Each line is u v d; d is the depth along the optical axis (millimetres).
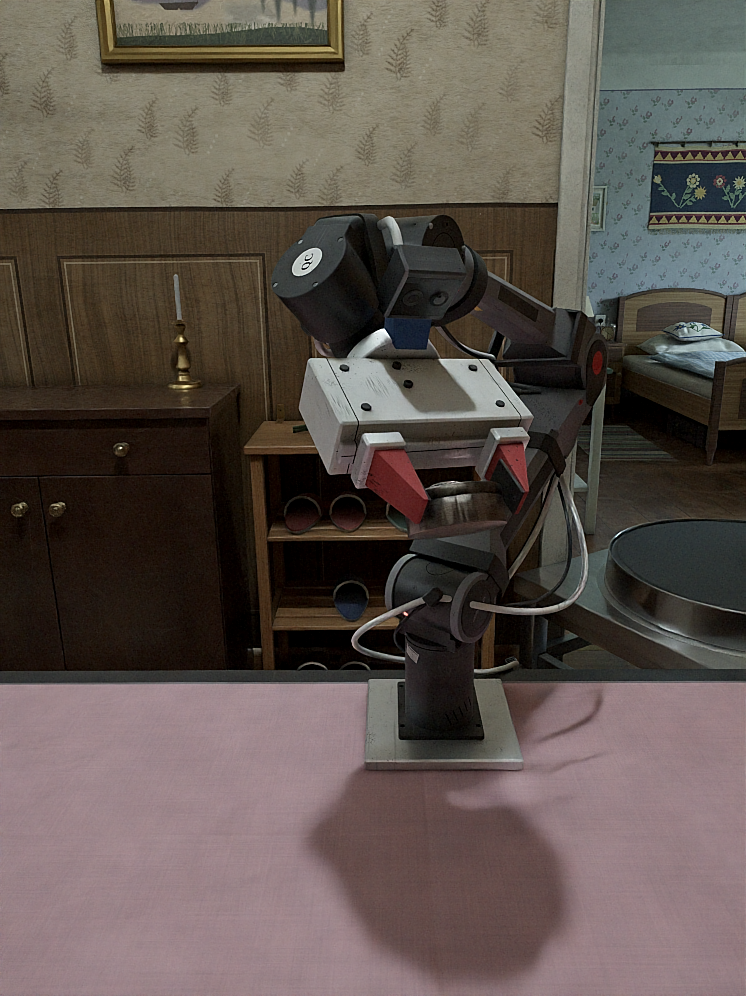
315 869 545
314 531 1783
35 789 635
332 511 1893
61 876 542
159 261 1871
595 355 745
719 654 1520
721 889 523
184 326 1838
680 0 4592
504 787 630
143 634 1748
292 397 1969
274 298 1897
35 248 1862
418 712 686
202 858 557
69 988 456
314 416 467
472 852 560
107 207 1835
